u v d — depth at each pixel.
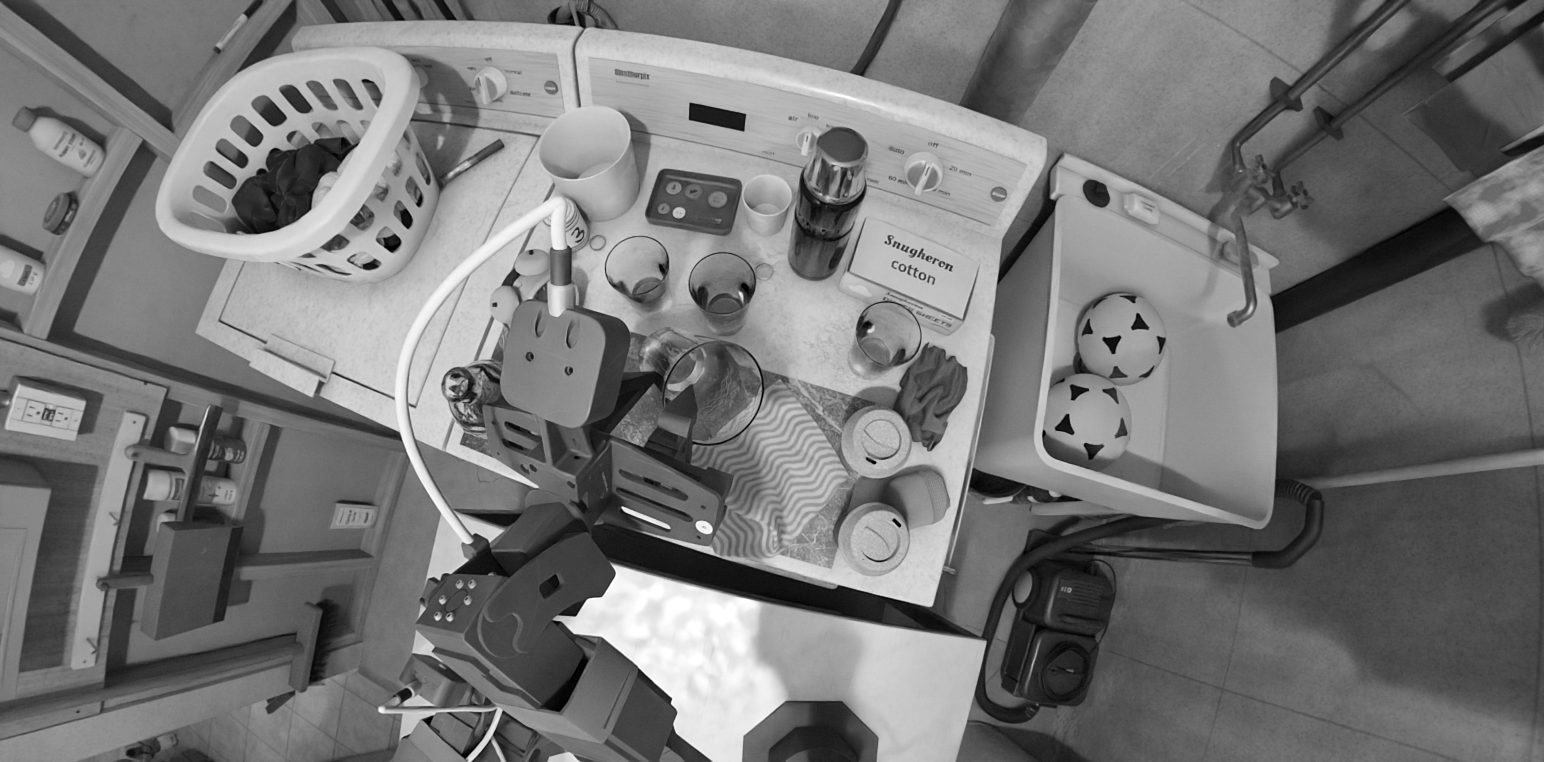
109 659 0.575
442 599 0.195
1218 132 0.615
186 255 0.690
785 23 0.766
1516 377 0.350
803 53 0.820
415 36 0.662
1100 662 1.257
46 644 0.416
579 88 0.698
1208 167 0.688
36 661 0.395
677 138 0.734
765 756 0.663
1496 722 0.266
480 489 1.534
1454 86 0.203
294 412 1.046
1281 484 0.702
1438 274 0.500
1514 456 0.318
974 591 1.460
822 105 0.633
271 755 1.273
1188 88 0.577
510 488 1.536
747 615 0.723
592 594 0.228
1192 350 0.980
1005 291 1.027
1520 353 0.346
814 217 0.544
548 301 0.202
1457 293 0.461
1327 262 0.708
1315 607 0.646
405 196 0.629
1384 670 0.460
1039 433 0.711
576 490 0.236
